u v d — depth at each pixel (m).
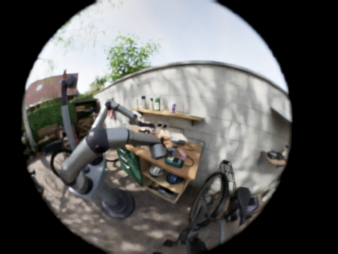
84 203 0.395
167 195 0.747
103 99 2.271
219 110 0.640
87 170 0.392
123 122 1.706
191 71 0.699
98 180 0.361
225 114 0.607
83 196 0.195
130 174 1.056
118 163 1.503
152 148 0.377
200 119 0.639
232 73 0.428
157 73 0.947
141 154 0.691
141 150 0.752
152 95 1.086
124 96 1.480
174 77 0.836
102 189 0.431
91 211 0.338
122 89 1.478
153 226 0.384
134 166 0.870
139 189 0.976
